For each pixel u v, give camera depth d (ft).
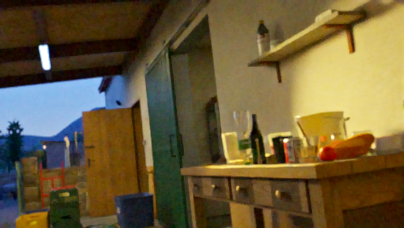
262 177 5.197
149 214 15.691
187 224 14.437
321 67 6.790
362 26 5.821
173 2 14.840
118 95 30.438
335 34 6.393
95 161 24.246
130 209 15.461
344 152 4.337
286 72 7.840
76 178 25.237
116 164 24.486
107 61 25.118
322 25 5.971
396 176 4.508
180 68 15.650
